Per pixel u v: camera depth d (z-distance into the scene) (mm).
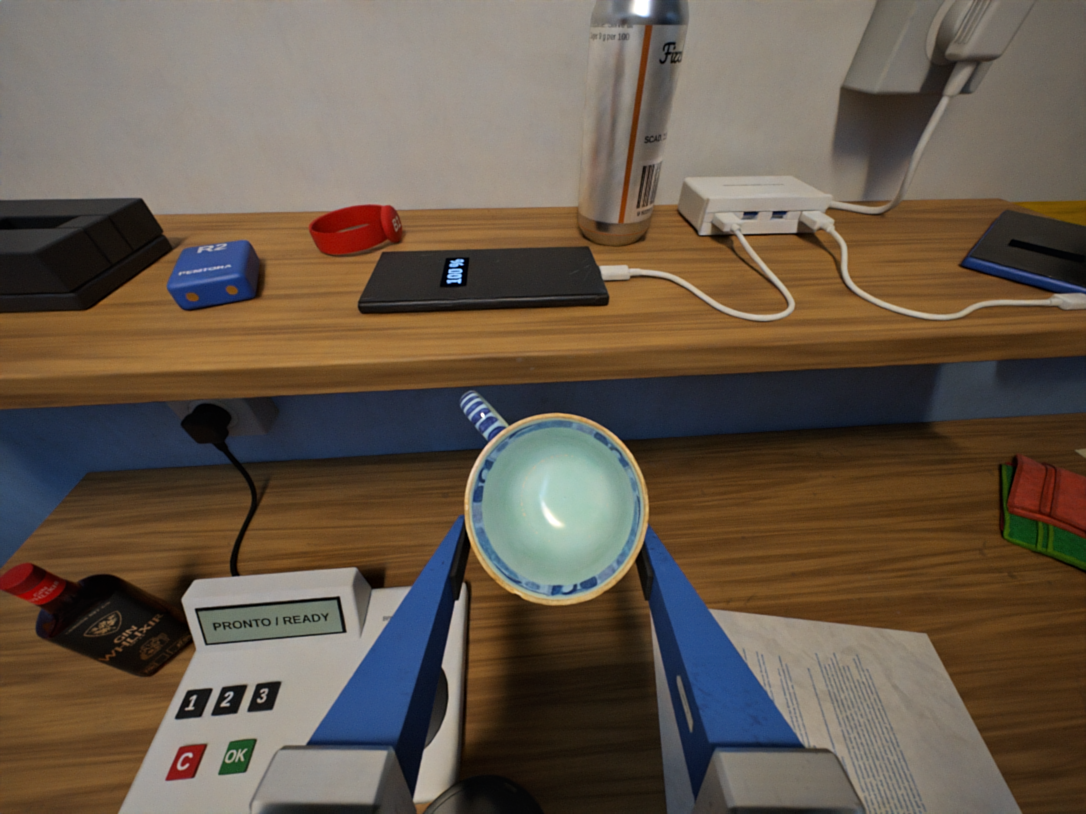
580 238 319
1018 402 649
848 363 233
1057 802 337
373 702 105
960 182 393
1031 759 356
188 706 348
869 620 438
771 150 358
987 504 546
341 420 547
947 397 624
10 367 196
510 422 578
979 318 237
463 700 375
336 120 316
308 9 273
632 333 222
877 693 390
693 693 106
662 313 238
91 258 237
